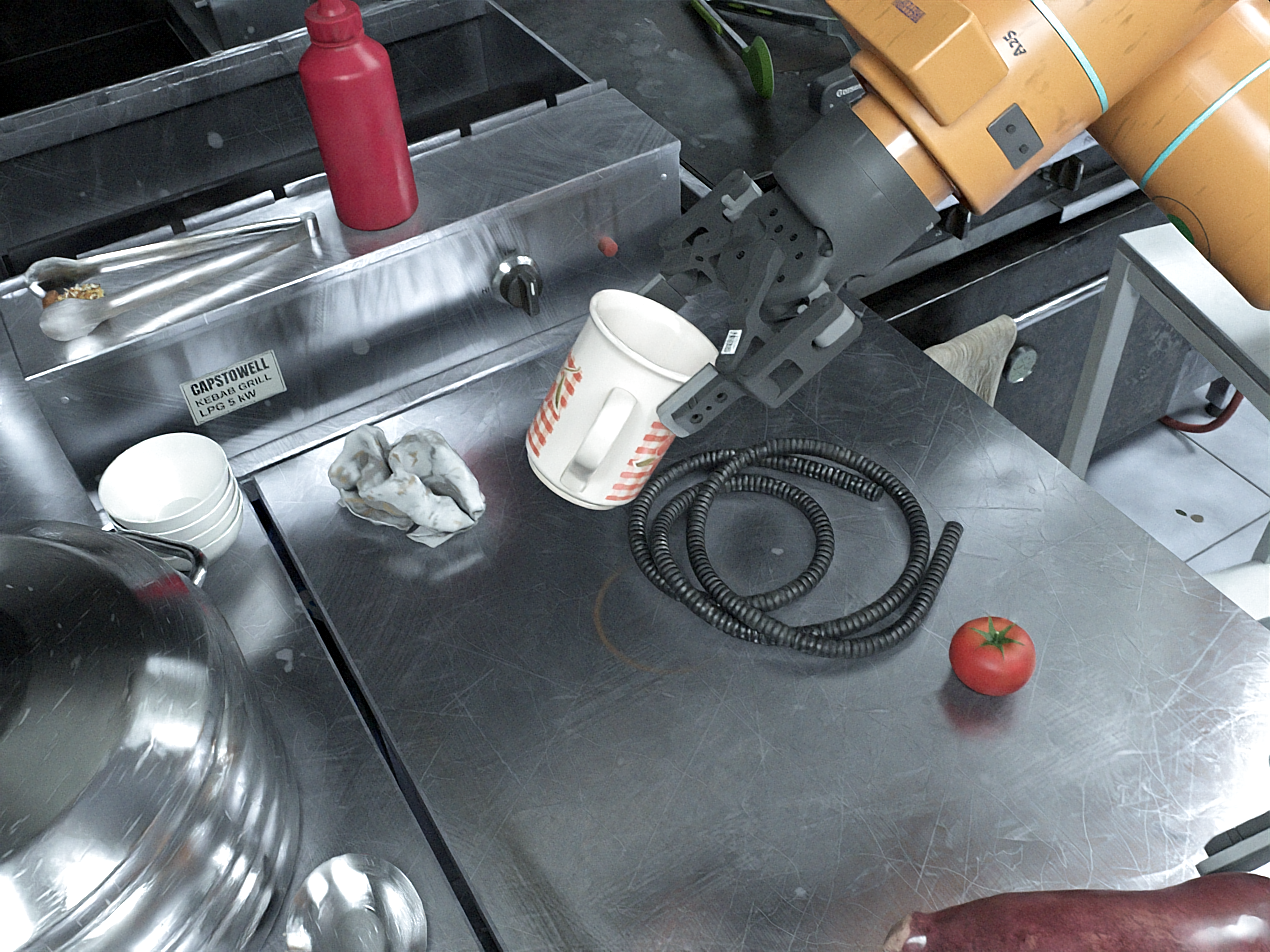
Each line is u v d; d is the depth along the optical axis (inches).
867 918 29.99
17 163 51.54
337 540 39.72
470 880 31.25
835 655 34.83
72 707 26.12
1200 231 24.13
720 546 38.67
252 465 44.12
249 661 36.49
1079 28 20.59
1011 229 62.88
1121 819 31.46
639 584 37.76
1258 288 23.71
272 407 44.02
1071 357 71.36
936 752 33.11
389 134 40.80
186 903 26.36
